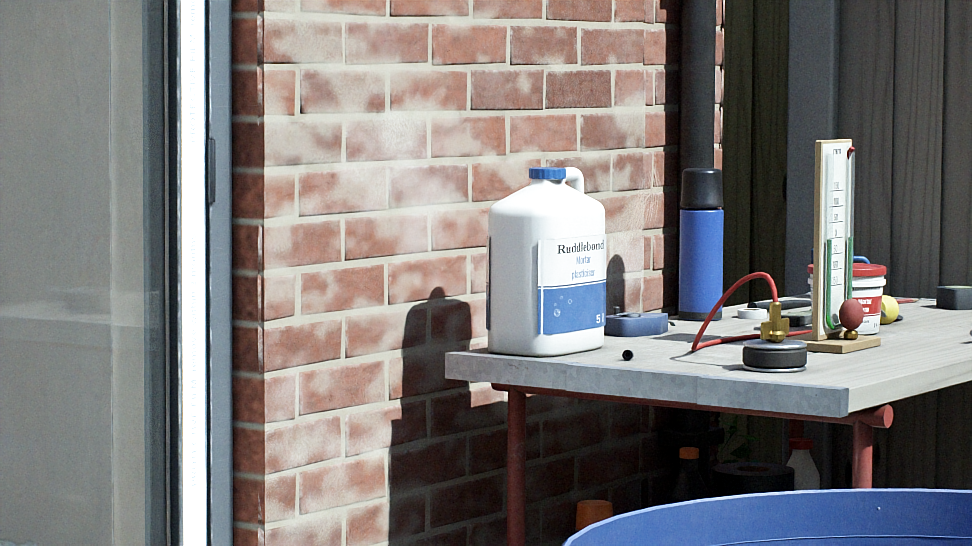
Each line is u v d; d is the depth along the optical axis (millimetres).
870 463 3572
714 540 1893
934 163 4789
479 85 4030
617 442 4452
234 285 3625
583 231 3814
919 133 4805
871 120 4860
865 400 3487
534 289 3757
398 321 3879
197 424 3577
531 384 3727
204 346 3581
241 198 3607
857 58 4872
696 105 4507
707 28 4499
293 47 3620
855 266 4151
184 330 3542
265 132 3576
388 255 3849
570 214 3781
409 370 3908
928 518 1931
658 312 4561
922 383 3648
